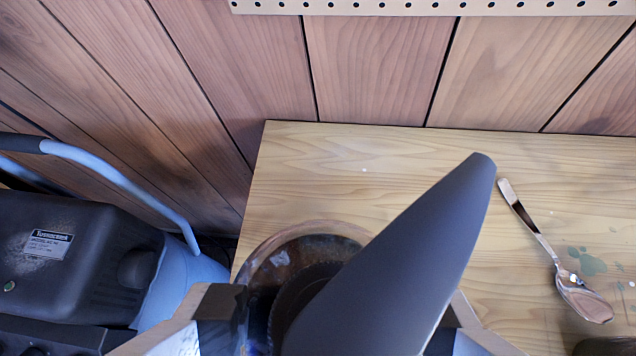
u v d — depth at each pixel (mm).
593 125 512
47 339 613
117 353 72
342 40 423
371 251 52
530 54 409
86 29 461
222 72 503
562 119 508
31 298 533
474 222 54
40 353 625
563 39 385
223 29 430
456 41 404
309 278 82
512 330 429
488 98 485
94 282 566
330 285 50
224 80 519
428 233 52
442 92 485
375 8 347
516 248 469
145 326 758
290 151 565
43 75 567
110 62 515
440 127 560
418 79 468
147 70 521
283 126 587
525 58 415
